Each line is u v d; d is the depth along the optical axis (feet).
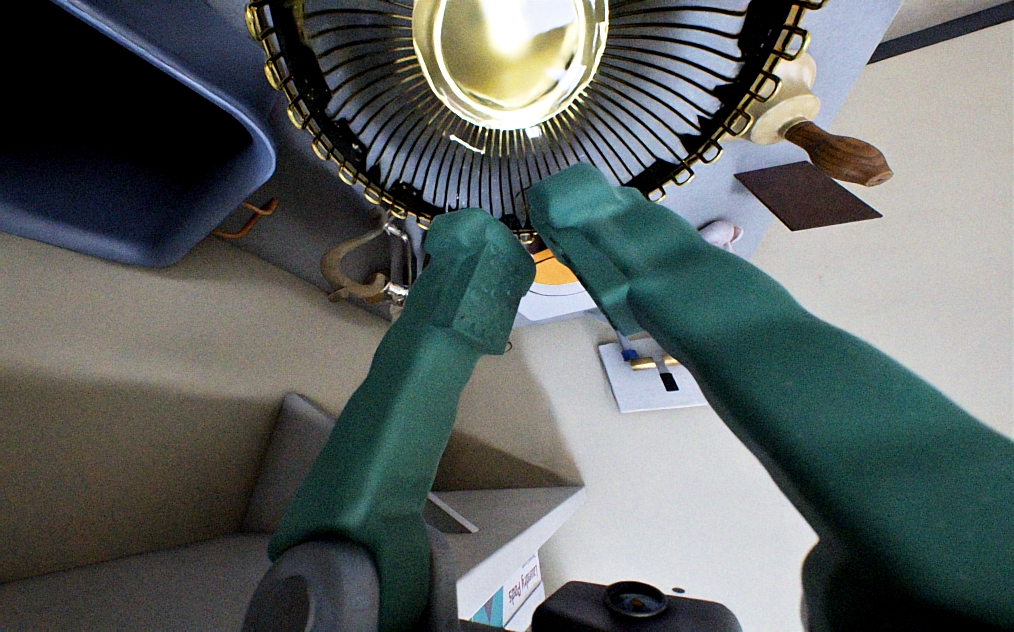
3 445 0.725
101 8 0.407
